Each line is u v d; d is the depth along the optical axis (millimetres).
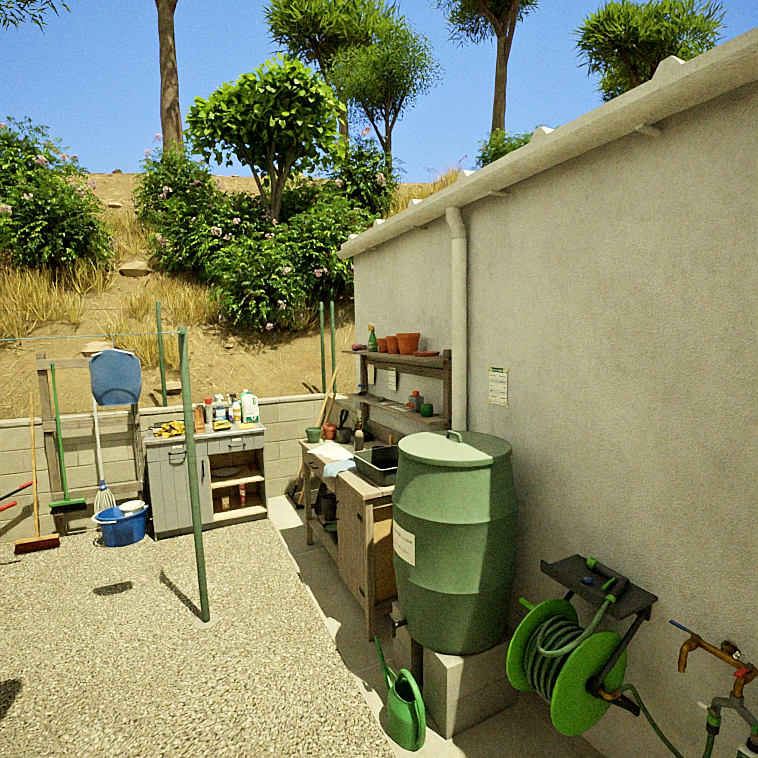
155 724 1786
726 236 1145
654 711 1409
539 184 1741
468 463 1624
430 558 1674
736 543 1168
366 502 2205
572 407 1673
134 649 2245
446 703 1684
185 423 2322
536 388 1840
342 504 2536
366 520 2215
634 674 1476
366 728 1775
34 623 2433
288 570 3040
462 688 1711
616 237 1450
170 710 1861
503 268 1974
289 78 5576
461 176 2051
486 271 2084
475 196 1962
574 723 1350
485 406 2162
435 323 2530
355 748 1678
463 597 1656
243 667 2128
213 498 4132
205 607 2450
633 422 1442
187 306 5406
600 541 1588
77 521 3642
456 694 1699
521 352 1908
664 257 1307
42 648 2229
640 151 1345
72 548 3345
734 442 1162
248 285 5236
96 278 5310
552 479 1789
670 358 1314
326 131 5846
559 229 1668
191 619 2495
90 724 1773
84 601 2661
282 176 6109
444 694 1694
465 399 2255
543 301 1771
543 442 1823
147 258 6460
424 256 2589
